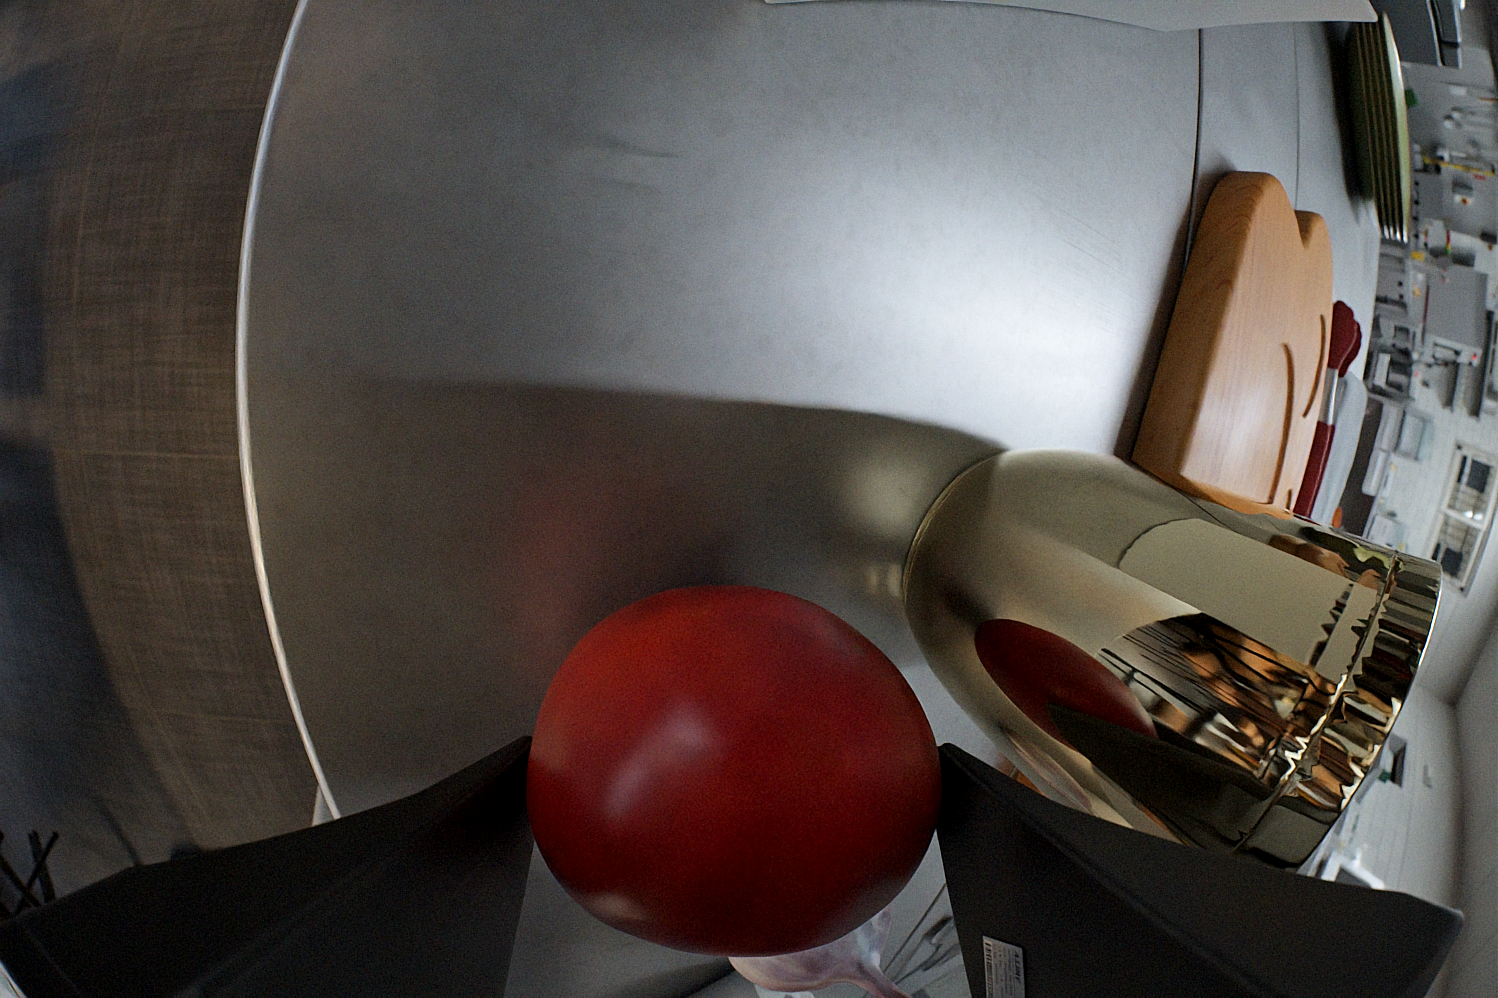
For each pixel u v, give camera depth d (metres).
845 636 0.075
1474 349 1.891
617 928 0.056
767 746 0.057
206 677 0.717
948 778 0.077
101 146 0.359
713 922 0.052
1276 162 0.183
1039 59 0.102
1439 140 1.220
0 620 0.357
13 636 0.386
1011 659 0.090
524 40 0.061
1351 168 0.283
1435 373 2.964
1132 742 0.066
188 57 0.406
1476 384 2.535
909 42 0.088
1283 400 0.211
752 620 0.071
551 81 0.066
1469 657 2.413
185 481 0.637
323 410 0.065
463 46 0.058
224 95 0.481
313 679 0.074
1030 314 0.124
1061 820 0.053
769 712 0.060
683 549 0.101
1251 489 0.215
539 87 0.065
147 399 0.562
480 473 0.080
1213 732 0.056
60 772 0.458
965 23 0.091
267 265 0.055
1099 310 0.137
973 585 0.101
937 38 0.090
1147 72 0.121
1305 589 0.057
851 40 0.083
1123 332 0.146
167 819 0.673
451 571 0.082
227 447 0.671
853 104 0.088
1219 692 0.058
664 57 0.071
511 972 0.118
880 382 0.110
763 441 0.102
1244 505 0.077
